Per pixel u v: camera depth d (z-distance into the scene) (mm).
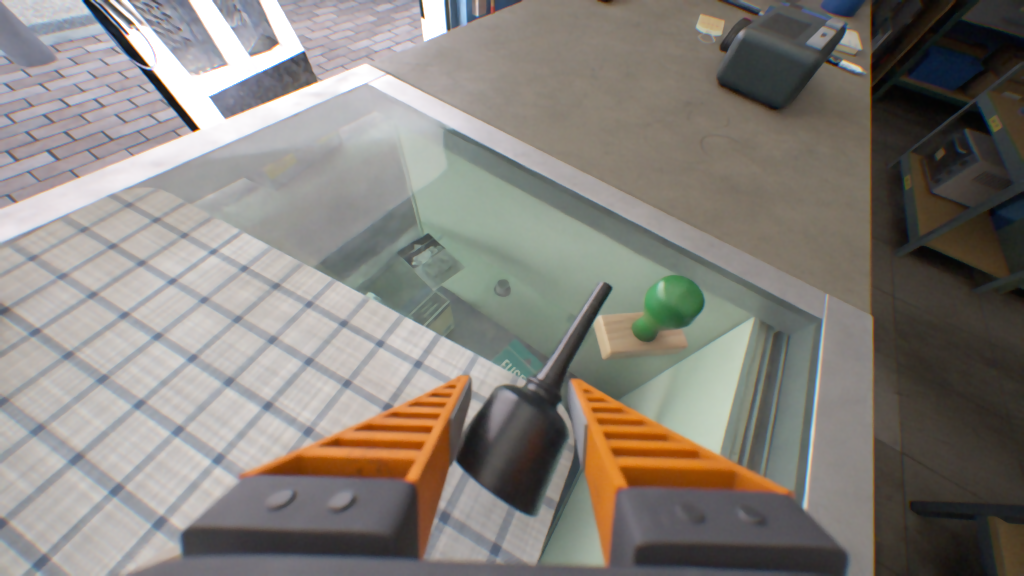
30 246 195
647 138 340
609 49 456
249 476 67
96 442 146
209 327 180
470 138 310
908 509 1011
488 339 642
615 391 569
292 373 171
